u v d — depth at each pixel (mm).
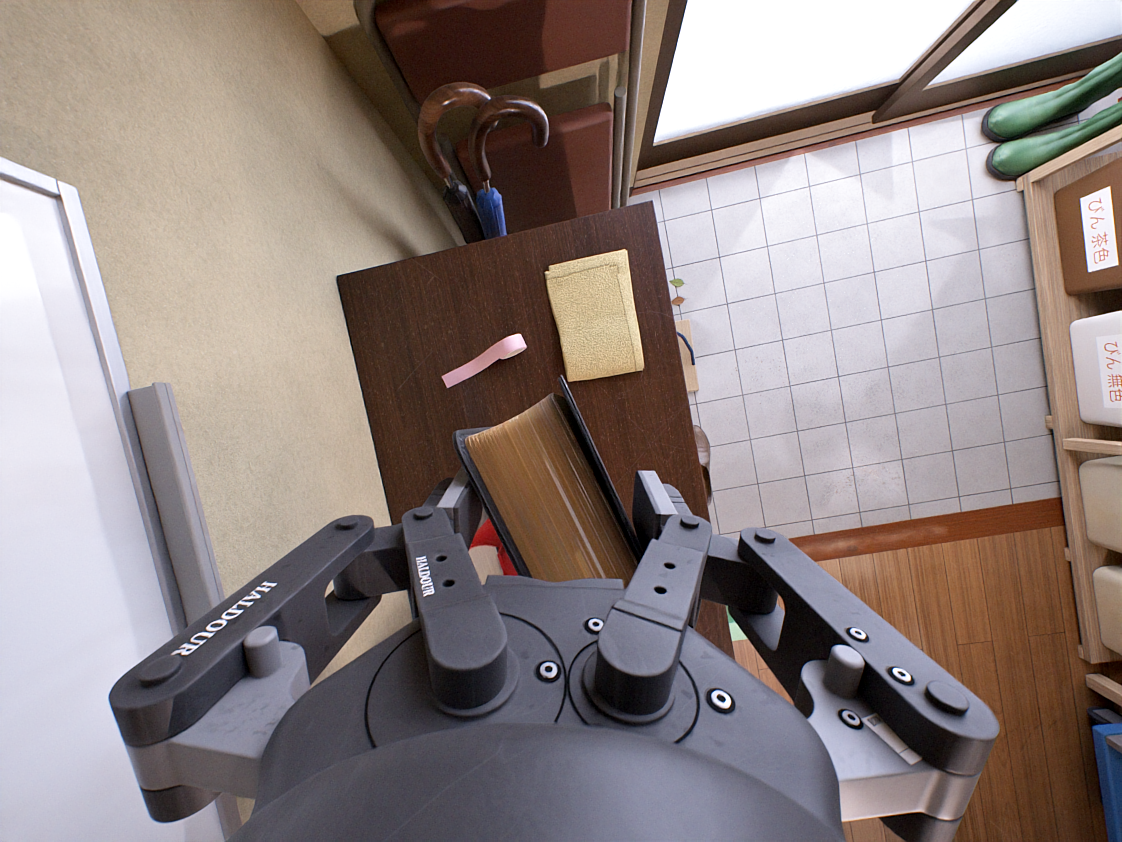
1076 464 1287
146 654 251
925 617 1393
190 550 268
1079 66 1207
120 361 263
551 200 1004
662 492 140
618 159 930
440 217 1094
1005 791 1415
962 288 1312
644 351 522
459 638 67
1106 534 1244
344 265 577
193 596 270
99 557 237
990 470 1347
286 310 444
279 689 74
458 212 748
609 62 801
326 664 99
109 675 232
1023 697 1387
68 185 254
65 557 223
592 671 71
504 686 67
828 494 1393
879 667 73
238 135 425
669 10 792
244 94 445
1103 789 1277
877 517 1386
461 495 134
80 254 253
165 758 66
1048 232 1245
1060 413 1280
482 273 531
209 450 327
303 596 90
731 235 1355
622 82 859
